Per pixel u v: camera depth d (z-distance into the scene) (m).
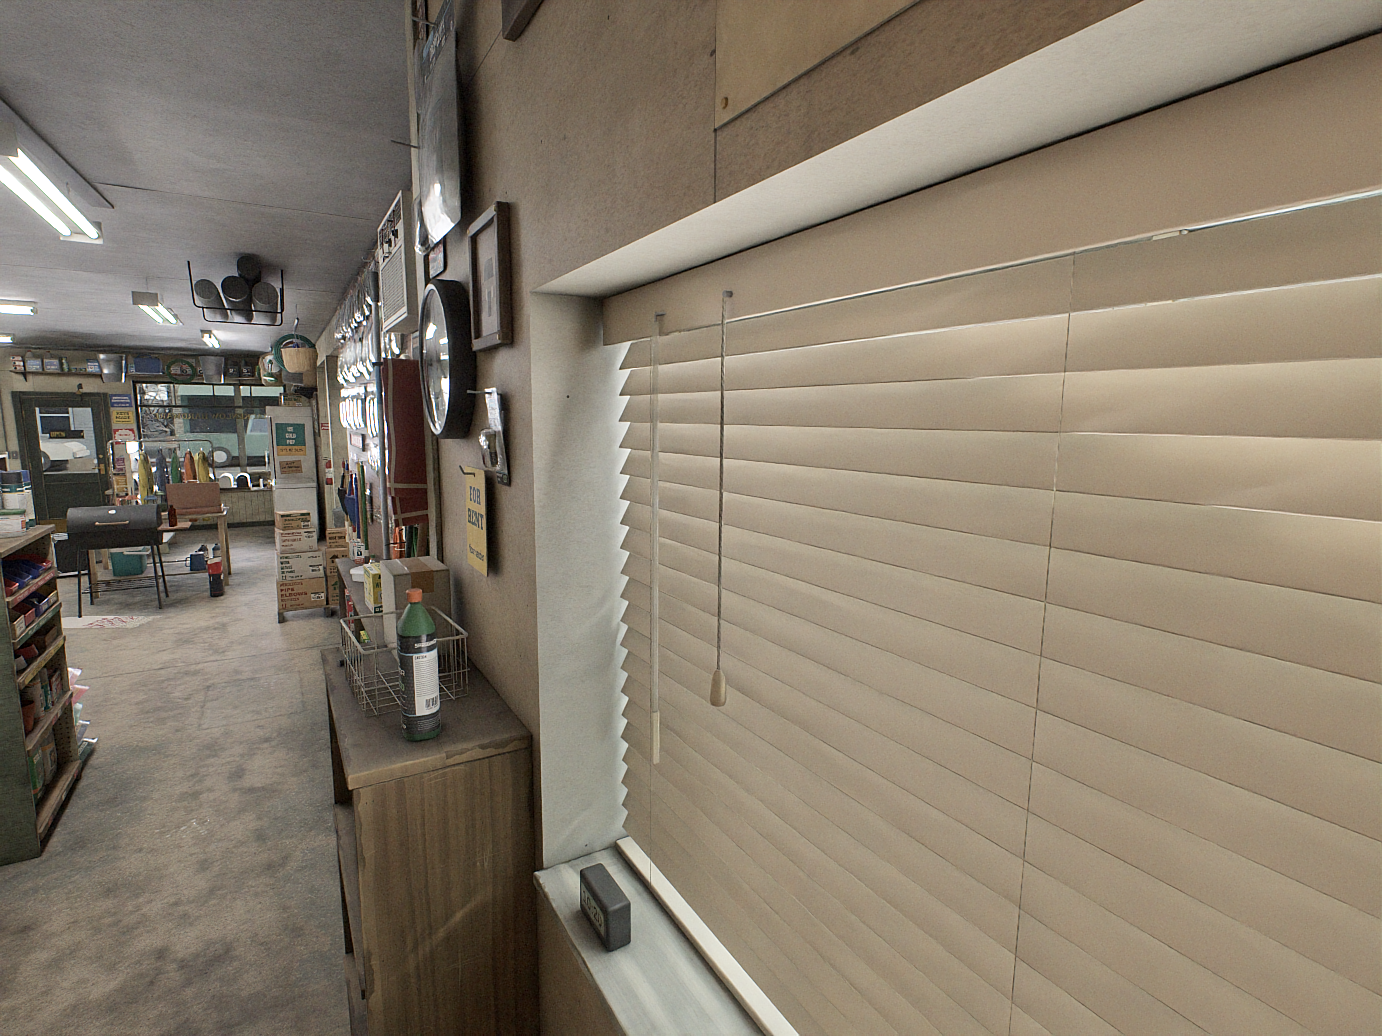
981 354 0.569
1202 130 0.399
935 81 0.412
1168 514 0.464
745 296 0.787
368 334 4.197
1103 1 0.329
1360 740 0.378
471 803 1.162
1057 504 0.529
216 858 2.916
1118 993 0.508
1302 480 0.397
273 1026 2.118
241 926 2.530
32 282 5.238
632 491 1.141
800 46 0.504
